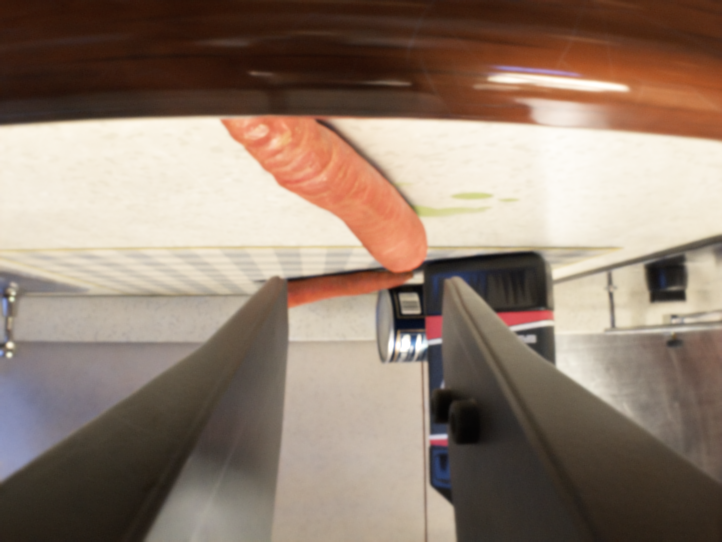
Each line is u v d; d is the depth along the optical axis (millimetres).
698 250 329
